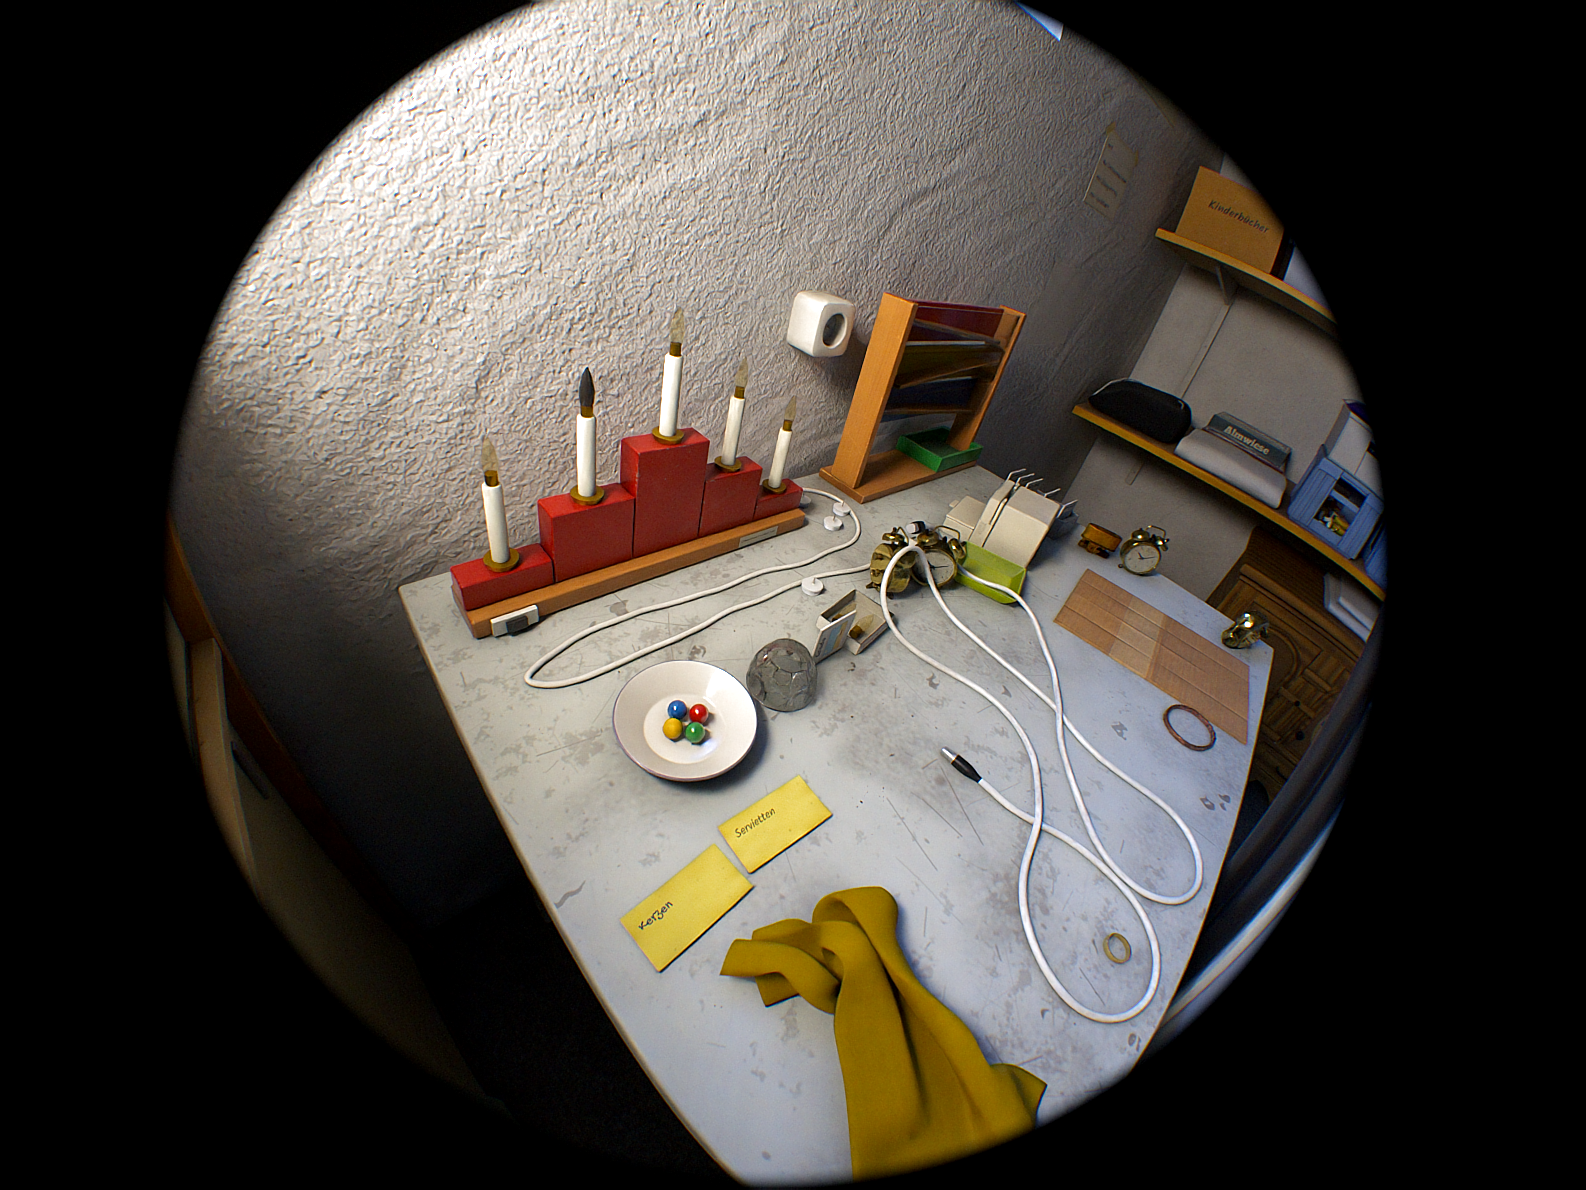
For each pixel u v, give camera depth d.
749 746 0.386
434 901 0.817
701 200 0.474
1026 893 0.356
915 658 0.533
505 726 0.384
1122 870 0.385
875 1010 0.265
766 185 0.507
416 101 0.288
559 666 0.438
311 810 0.506
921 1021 0.267
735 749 0.390
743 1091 0.243
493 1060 0.721
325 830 0.533
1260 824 0.367
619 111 0.382
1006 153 0.709
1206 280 1.570
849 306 0.623
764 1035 0.267
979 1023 0.287
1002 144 0.692
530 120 0.346
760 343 0.626
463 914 0.891
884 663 0.519
